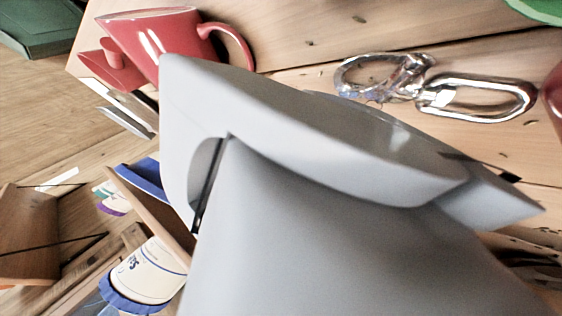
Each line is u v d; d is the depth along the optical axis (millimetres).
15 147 1562
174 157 60
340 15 121
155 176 259
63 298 516
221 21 169
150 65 160
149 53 150
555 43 89
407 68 115
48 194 1073
